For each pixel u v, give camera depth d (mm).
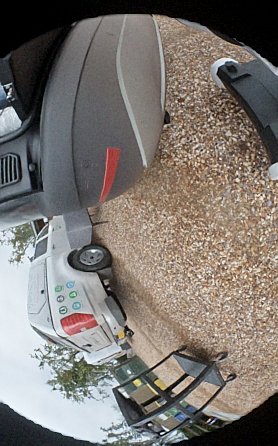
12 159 214
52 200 318
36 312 1041
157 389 413
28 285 1443
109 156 289
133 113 218
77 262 1980
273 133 112
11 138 160
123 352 2965
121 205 1489
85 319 1103
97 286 1605
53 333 885
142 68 126
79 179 301
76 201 374
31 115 153
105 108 187
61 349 12658
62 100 125
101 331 1318
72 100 135
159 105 253
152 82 175
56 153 207
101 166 305
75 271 1724
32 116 158
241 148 339
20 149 217
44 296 1281
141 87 172
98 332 1296
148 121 263
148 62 115
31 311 1043
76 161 252
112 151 282
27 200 273
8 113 122
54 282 1516
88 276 1687
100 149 262
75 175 283
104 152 275
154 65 140
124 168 365
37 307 1108
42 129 160
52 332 884
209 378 422
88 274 1727
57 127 165
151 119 265
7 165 212
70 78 92
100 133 229
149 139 318
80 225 1755
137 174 461
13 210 258
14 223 323
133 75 135
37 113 164
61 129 172
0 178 212
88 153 253
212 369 409
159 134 356
